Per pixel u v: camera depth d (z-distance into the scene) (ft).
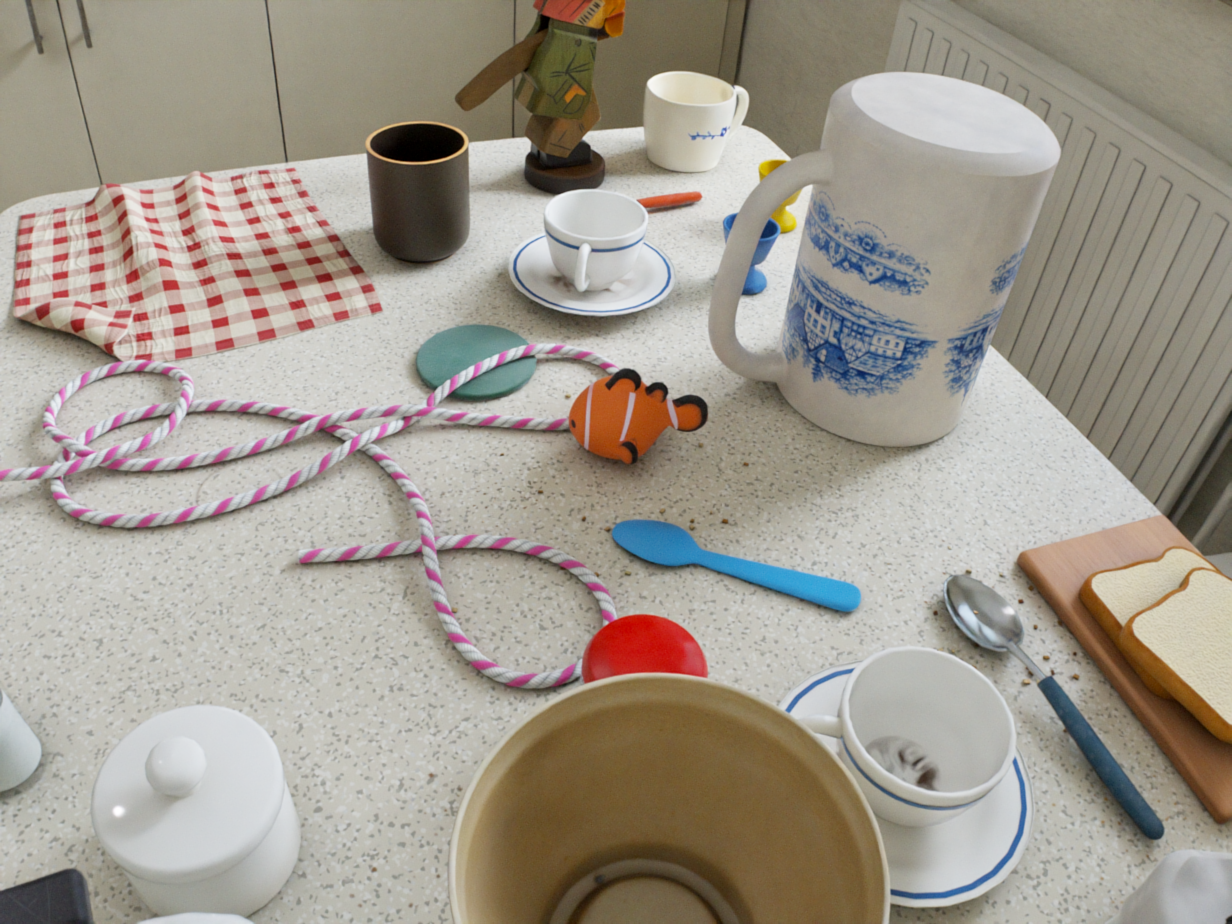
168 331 2.376
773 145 3.477
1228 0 3.642
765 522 2.053
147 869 1.198
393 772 1.558
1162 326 4.134
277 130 6.724
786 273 2.813
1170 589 1.890
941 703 1.587
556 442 2.187
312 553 1.854
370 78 6.733
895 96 1.984
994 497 2.170
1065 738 1.704
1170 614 1.786
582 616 1.830
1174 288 4.045
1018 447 2.310
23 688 1.597
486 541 1.916
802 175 1.981
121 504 1.937
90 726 1.559
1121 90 4.425
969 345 2.105
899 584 1.953
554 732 1.302
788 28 7.028
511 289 2.633
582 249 2.393
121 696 1.609
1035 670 1.754
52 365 2.248
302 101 6.656
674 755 1.407
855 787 1.215
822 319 2.148
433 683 1.692
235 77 6.368
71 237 2.676
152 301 2.458
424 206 2.539
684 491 2.103
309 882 1.408
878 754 1.592
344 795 1.519
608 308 2.499
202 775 1.255
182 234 2.719
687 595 1.889
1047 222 4.673
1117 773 1.606
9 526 1.864
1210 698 1.644
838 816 1.250
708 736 1.376
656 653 1.530
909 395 2.161
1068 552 2.002
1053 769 1.654
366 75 6.707
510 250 2.783
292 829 1.390
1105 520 2.143
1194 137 4.107
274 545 1.894
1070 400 4.754
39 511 1.901
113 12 5.790
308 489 2.015
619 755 1.399
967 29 4.885
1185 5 3.985
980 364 2.221
